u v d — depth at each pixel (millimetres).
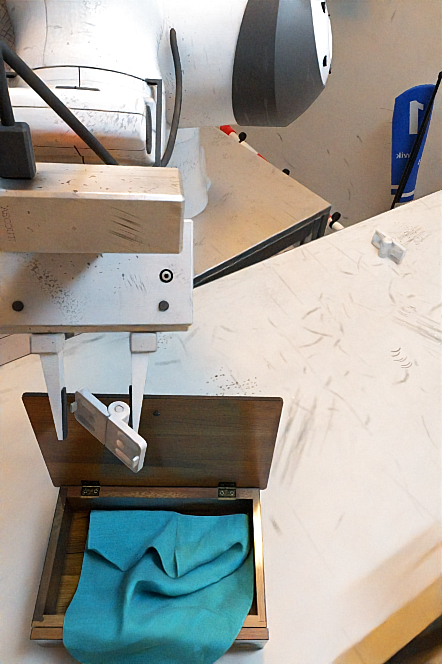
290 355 645
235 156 1028
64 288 289
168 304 298
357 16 1325
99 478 472
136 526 483
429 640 506
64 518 467
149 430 421
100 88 253
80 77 251
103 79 254
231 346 651
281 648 439
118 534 480
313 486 535
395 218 839
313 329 675
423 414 597
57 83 251
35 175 178
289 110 335
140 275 295
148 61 274
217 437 428
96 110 214
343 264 760
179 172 192
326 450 562
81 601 430
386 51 1289
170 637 399
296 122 1705
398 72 1282
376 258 772
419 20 1179
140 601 434
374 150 1453
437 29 1149
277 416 409
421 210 856
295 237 928
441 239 808
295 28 299
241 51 306
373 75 1354
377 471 549
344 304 707
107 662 418
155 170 190
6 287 284
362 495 530
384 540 502
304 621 453
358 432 578
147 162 264
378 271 754
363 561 488
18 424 567
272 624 451
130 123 218
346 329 678
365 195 1555
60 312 291
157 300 298
